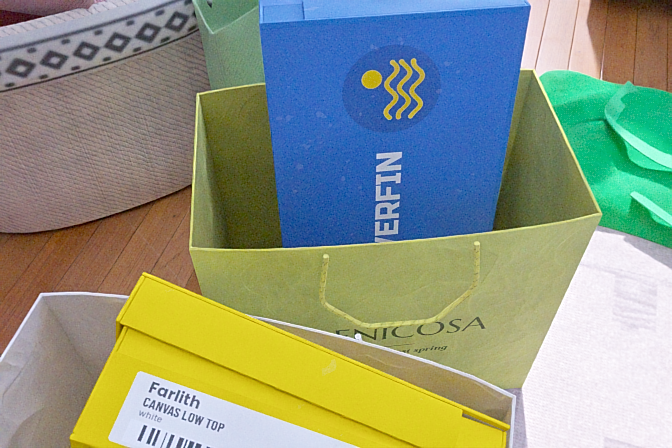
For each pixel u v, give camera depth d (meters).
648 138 1.015
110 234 0.996
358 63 0.538
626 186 0.970
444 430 0.440
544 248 0.589
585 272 0.932
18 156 0.855
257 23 0.740
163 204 1.033
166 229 1.001
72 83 0.806
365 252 0.558
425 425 0.438
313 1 0.536
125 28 0.775
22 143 0.841
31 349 0.545
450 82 0.557
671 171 0.978
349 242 0.666
